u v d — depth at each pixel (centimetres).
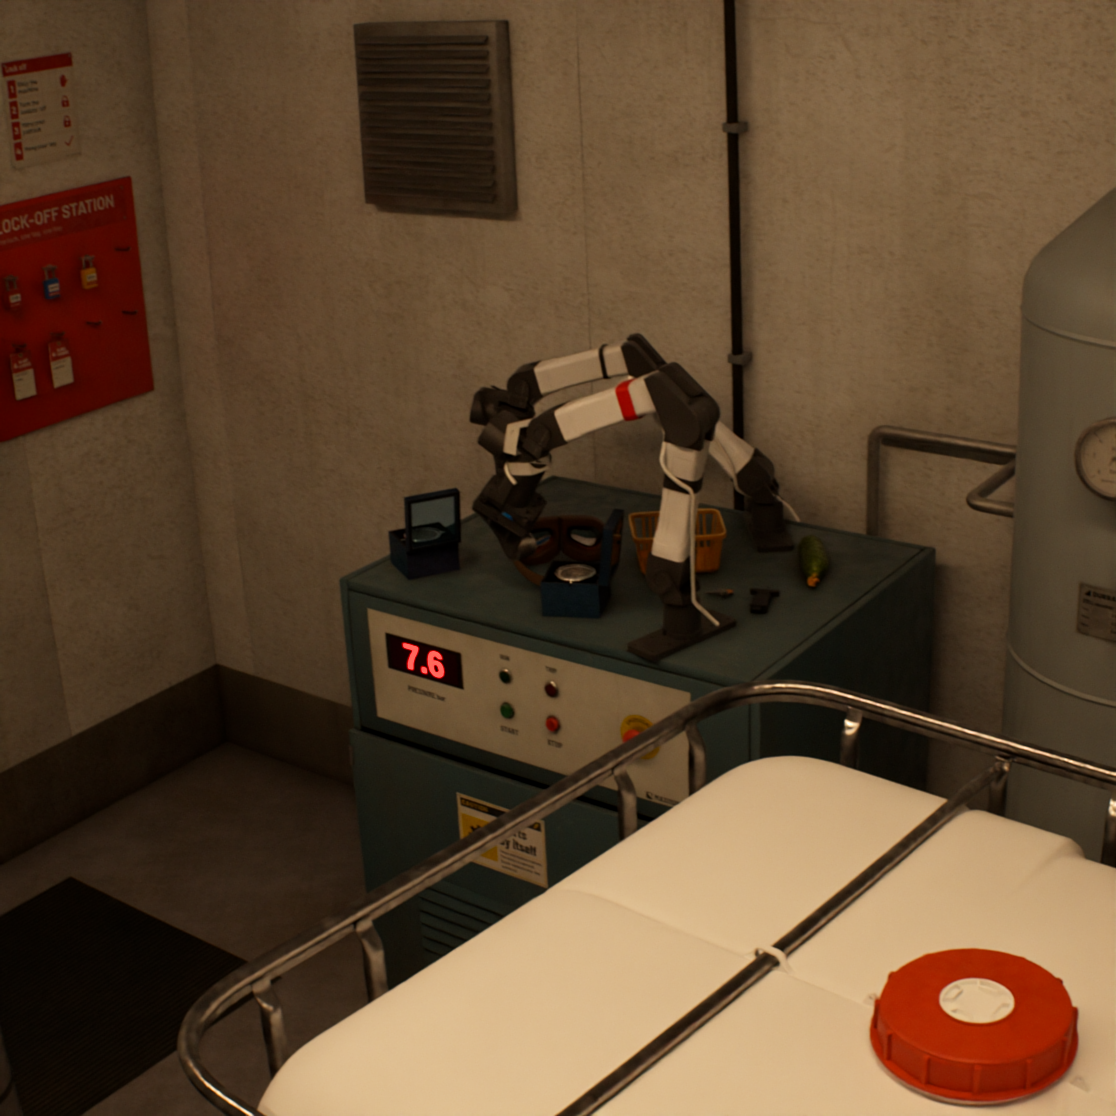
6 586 401.6
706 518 335.3
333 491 416.6
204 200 412.9
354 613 314.6
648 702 278.6
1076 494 240.9
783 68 309.5
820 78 305.7
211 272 419.2
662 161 331.7
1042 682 255.4
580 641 283.5
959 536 318.3
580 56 335.2
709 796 202.3
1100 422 225.9
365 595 311.5
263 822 430.7
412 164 362.1
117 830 428.5
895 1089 147.8
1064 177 283.9
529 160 350.8
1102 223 237.3
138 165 412.7
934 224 301.6
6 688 406.4
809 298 321.9
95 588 425.5
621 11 326.2
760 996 162.7
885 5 293.4
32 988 361.2
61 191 393.5
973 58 286.8
